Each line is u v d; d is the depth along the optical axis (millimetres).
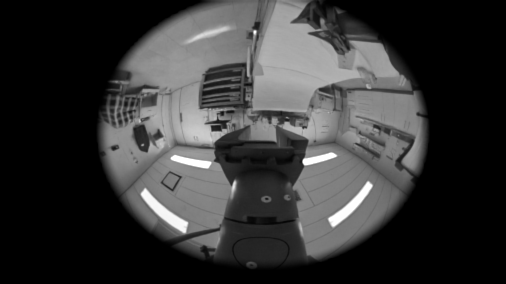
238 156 68
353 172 728
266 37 89
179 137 1687
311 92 708
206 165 1241
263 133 1911
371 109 512
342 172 882
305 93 726
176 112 1431
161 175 420
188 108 1481
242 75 975
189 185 632
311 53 155
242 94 1089
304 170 1213
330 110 1355
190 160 1261
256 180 53
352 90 952
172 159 1050
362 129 1097
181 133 1661
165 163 798
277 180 55
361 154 1031
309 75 411
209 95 1006
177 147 1656
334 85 1287
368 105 571
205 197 539
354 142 1400
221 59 645
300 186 863
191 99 1416
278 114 1796
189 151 1614
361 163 827
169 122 1453
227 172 69
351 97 1089
